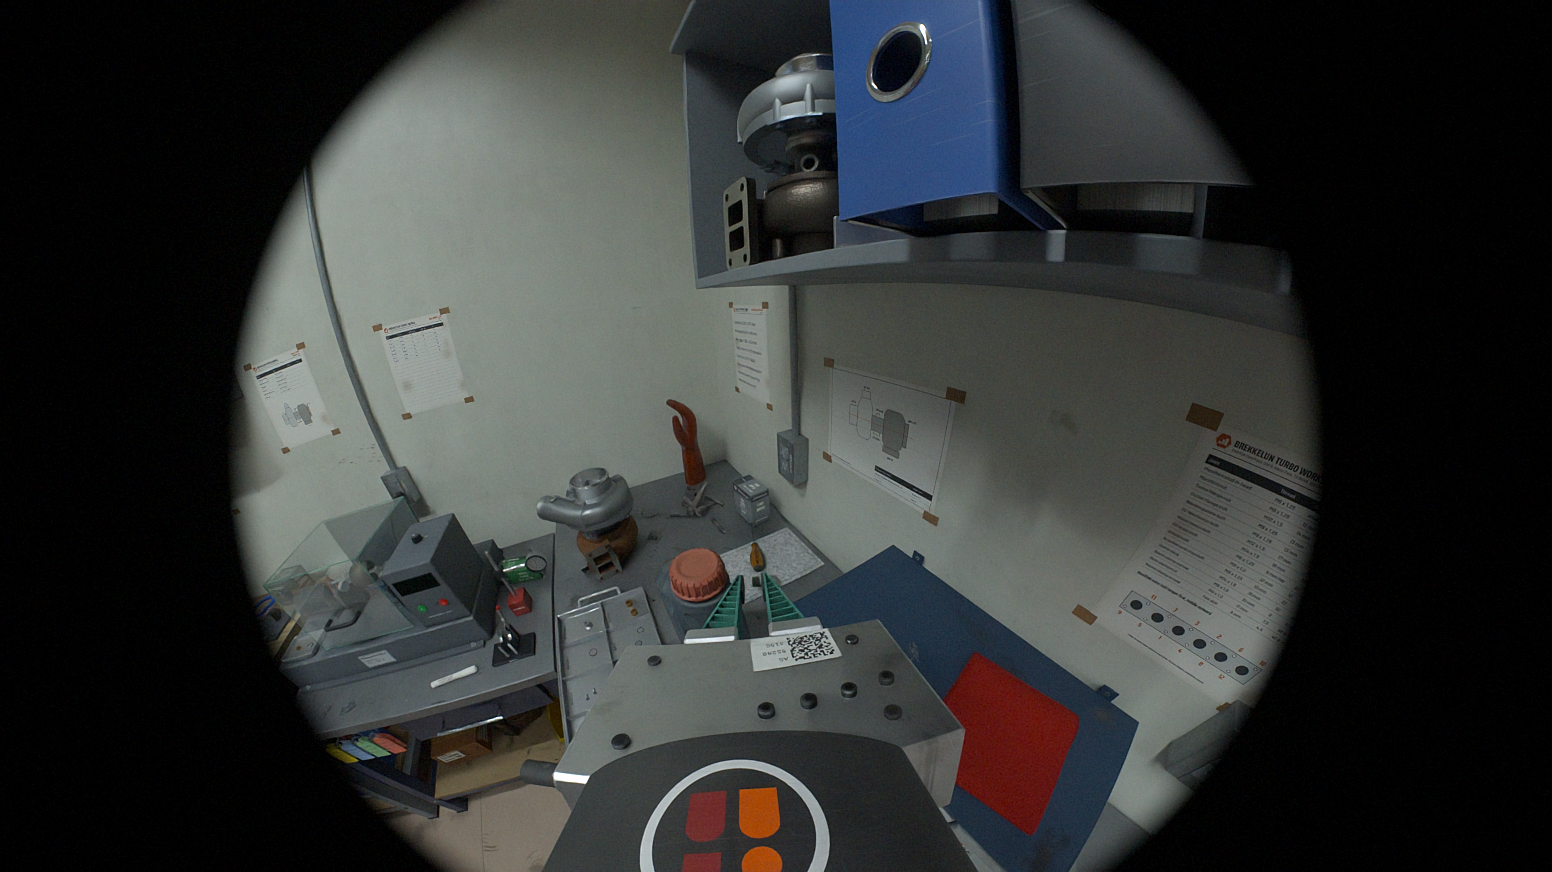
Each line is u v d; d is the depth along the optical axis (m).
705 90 0.353
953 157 0.081
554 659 0.625
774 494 1.032
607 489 0.749
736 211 0.364
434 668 0.526
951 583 0.491
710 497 1.092
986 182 0.076
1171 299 0.126
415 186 0.487
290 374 0.430
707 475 1.226
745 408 1.052
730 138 0.406
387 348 0.595
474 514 0.888
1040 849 0.145
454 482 0.822
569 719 0.425
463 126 0.486
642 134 0.744
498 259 0.694
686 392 1.169
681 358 1.111
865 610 0.457
